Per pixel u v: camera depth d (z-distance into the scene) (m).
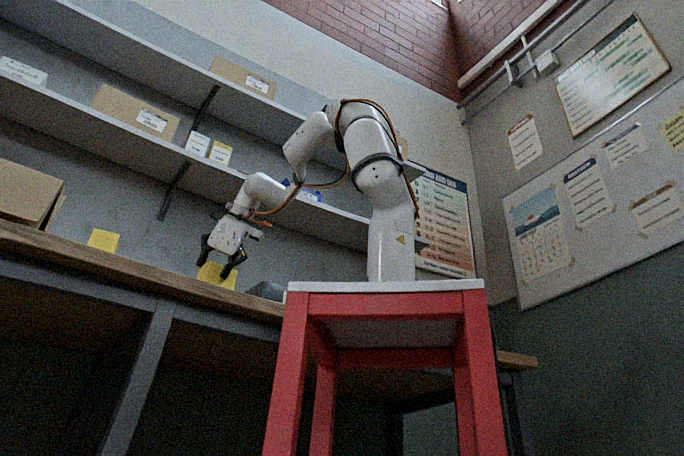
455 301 0.640
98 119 1.419
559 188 2.223
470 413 0.756
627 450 1.426
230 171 1.593
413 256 0.856
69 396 1.110
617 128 2.104
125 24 1.992
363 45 3.048
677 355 1.434
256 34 2.506
